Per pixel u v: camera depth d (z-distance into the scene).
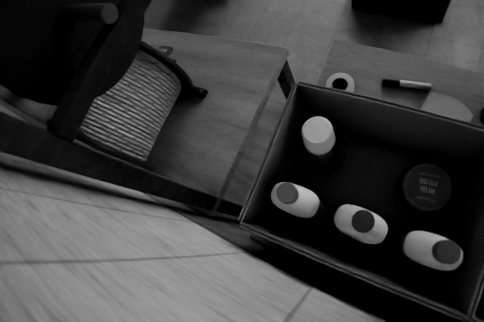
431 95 0.593
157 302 0.180
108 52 0.345
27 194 0.251
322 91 0.519
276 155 0.554
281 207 0.487
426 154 0.577
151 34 1.054
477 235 0.399
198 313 0.191
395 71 0.669
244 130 0.781
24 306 0.112
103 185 0.498
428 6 1.440
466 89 0.593
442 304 0.373
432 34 1.506
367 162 0.635
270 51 0.823
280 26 1.918
